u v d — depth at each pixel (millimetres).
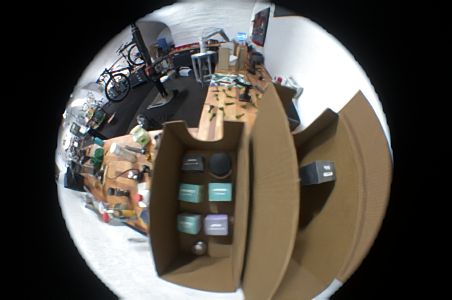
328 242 90
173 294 95
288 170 76
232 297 121
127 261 138
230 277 150
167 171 229
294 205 61
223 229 232
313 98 355
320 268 64
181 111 1675
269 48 621
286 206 72
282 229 69
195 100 1756
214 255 253
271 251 73
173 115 1653
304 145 243
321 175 116
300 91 446
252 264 107
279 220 78
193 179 326
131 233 403
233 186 320
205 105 634
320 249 102
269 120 119
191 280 124
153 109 1750
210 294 134
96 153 453
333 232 90
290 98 120
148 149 544
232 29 1043
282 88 107
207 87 1892
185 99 1780
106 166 500
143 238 417
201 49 1042
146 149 538
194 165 279
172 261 183
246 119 596
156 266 114
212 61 2081
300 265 131
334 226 94
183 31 931
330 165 121
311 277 64
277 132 98
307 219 191
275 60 625
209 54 1160
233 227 281
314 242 132
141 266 164
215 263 214
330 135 138
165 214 209
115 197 445
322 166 121
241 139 238
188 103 1736
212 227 233
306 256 132
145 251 295
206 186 320
